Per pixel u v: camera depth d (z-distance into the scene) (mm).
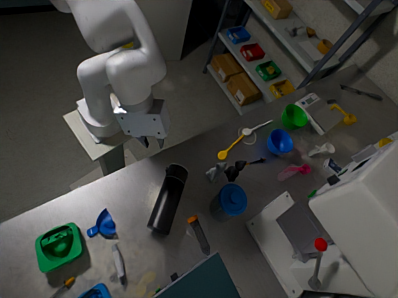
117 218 630
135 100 441
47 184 1439
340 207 405
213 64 2200
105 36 394
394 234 342
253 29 2008
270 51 1935
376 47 1309
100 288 512
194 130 1953
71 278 530
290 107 977
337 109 1148
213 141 844
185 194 717
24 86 1723
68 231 559
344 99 1207
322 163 940
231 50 1865
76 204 618
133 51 414
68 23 2159
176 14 1866
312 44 1483
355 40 1383
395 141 451
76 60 1974
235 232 701
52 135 1599
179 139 1869
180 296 493
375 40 1302
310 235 651
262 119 968
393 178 378
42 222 577
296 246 617
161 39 2026
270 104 1028
